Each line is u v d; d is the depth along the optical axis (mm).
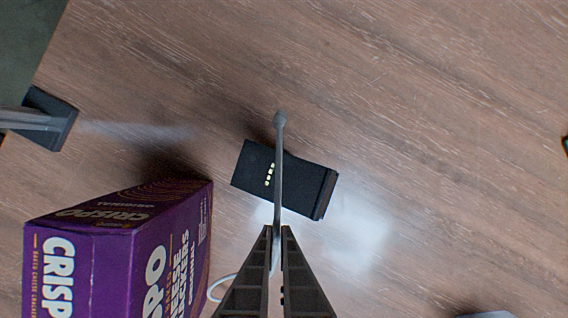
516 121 361
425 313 379
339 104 359
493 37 354
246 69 355
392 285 376
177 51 353
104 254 153
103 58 353
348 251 372
